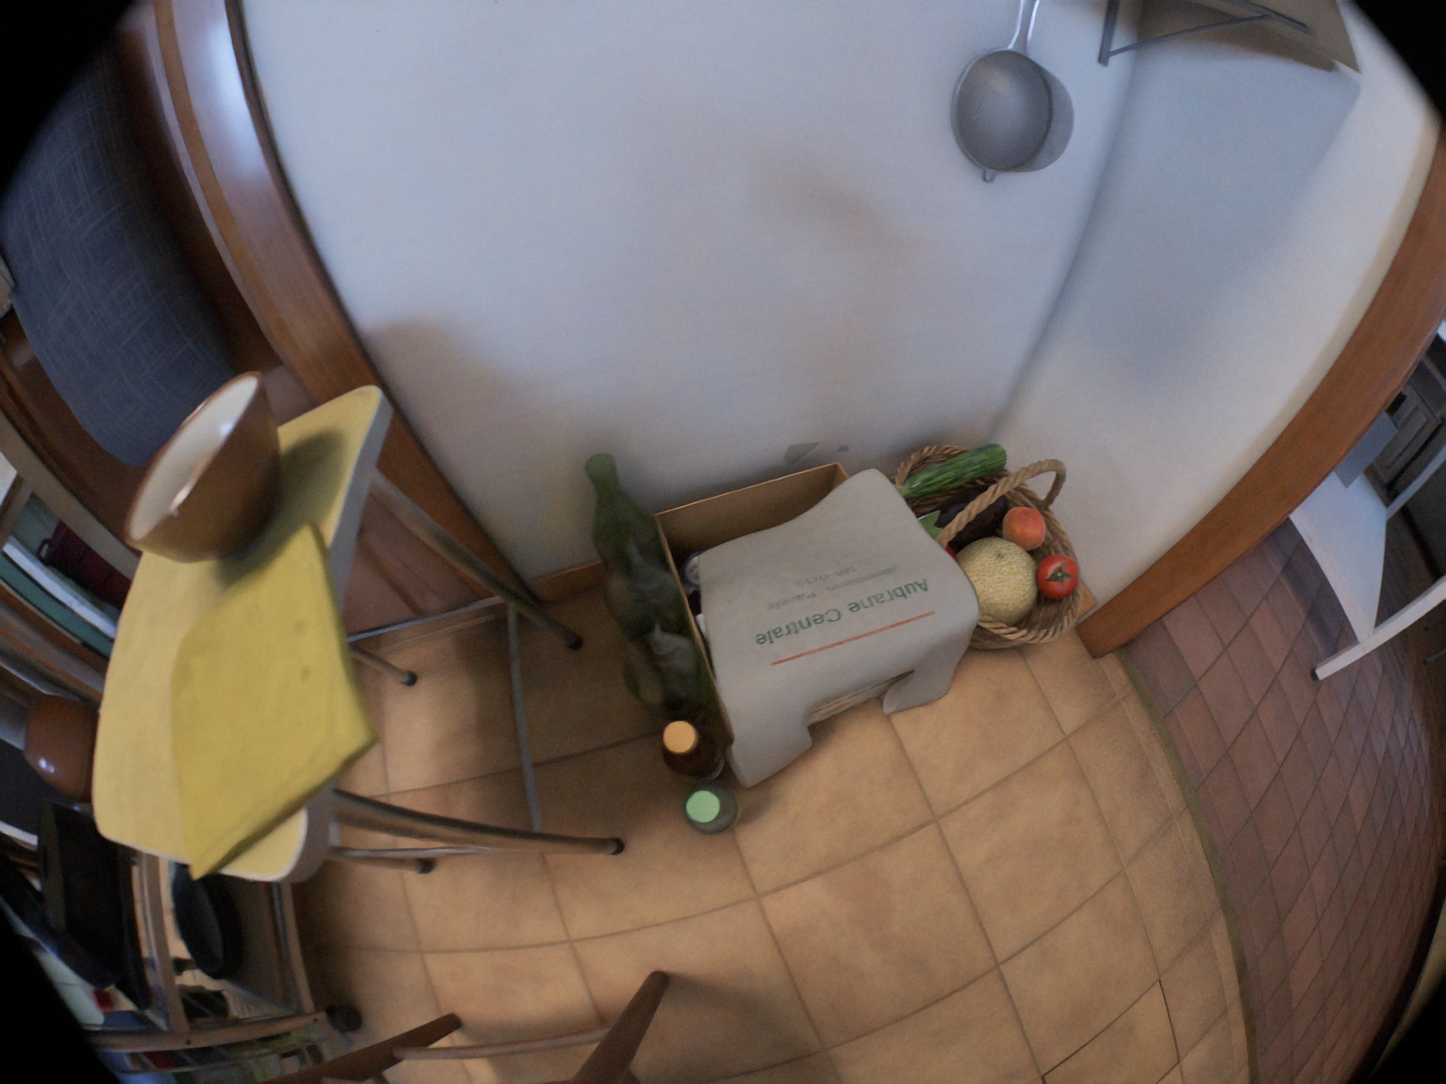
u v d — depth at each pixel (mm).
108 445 138
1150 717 569
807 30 200
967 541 703
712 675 479
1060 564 547
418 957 381
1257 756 483
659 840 521
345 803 158
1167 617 673
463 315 321
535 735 594
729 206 327
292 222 171
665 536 640
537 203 271
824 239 379
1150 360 414
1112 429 515
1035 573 586
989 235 411
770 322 446
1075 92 245
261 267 179
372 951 367
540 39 161
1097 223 394
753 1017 381
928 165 326
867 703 624
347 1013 271
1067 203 380
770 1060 341
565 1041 253
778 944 443
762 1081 320
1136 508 510
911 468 692
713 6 172
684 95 233
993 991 371
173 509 103
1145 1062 209
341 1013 261
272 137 114
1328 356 174
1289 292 192
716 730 606
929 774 562
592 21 161
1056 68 223
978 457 623
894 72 239
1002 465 639
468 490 480
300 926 352
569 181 265
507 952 412
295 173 149
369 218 214
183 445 145
